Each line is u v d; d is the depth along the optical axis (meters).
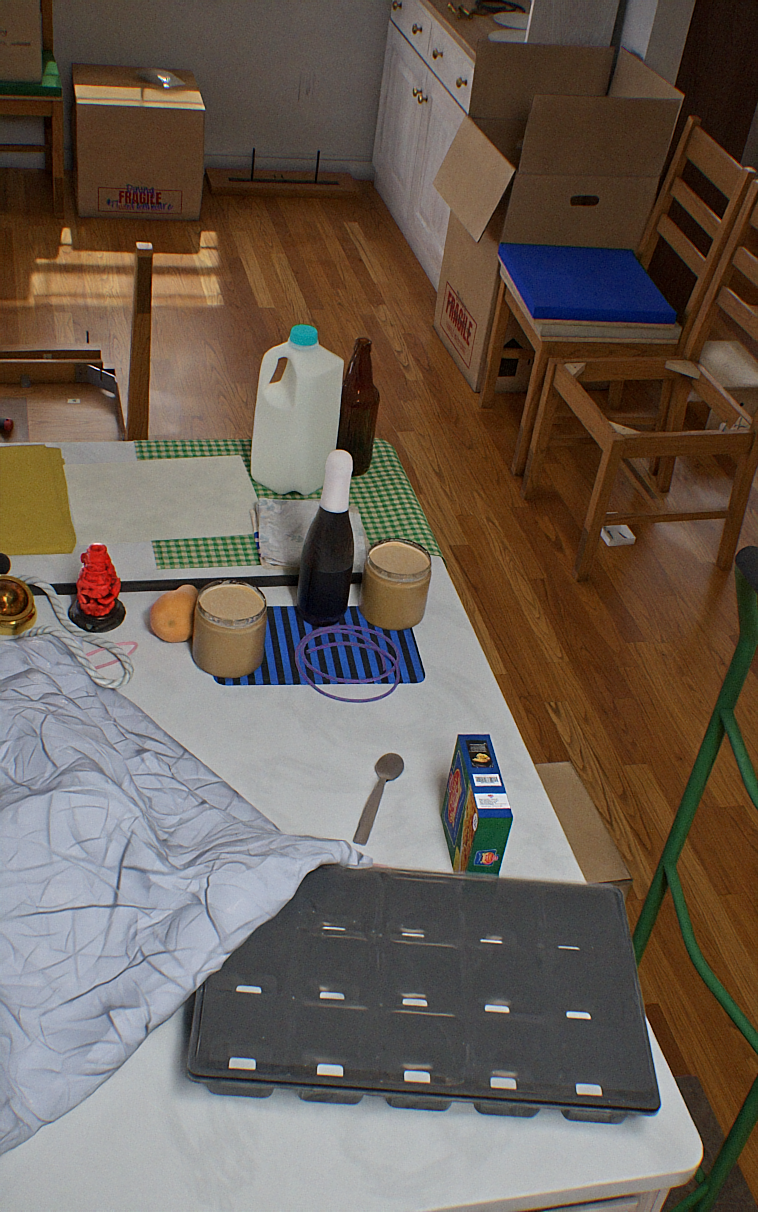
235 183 5.494
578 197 4.599
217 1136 1.274
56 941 1.342
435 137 4.861
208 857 1.411
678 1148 1.320
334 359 2.039
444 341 4.649
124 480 2.117
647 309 3.797
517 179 4.005
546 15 4.305
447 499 3.902
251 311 4.696
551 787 2.562
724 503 4.064
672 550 3.831
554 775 2.589
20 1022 1.286
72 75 5.170
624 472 3.790
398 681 1.807
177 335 4.494
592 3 4.313
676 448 3.475
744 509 3.657
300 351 2.011
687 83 4.362
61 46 5.232
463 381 4.476
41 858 1.378
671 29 4.213
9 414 3.943
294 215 5.406
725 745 3.205
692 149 3.902
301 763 1.674
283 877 1.392
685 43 4.282
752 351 4.916
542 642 3.432
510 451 4.157
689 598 3.658
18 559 1.929
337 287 4.929
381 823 1.611
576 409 3.593
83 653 1.710
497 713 1.790
